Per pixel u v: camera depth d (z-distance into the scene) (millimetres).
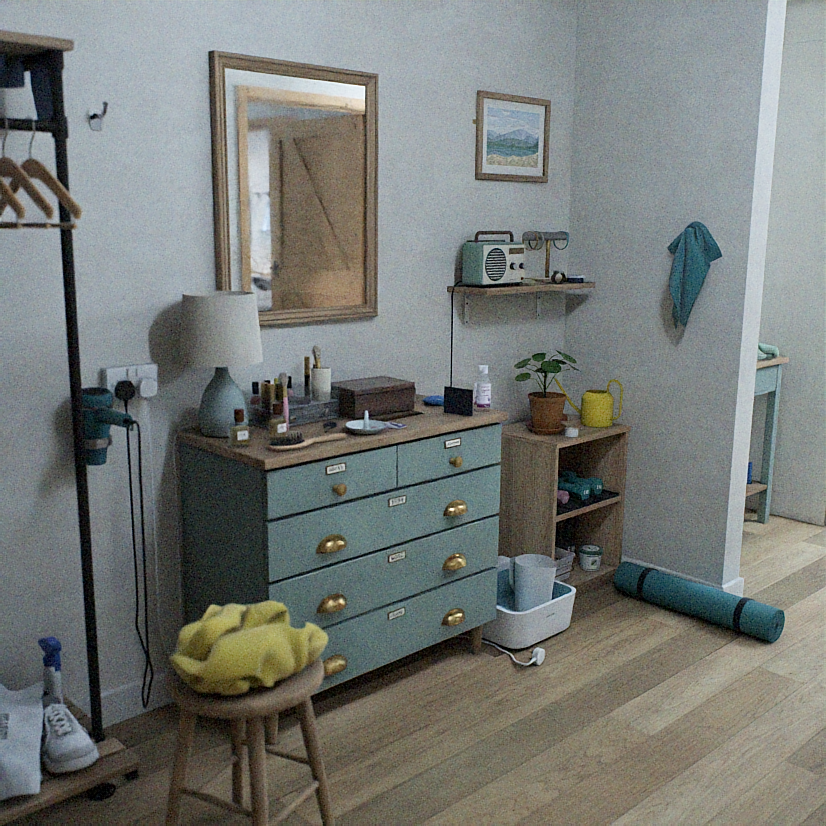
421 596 2788
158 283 2535
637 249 3481
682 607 3367
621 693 2825
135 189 2450
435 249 3219
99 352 2451
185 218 2560
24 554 2396
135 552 2535
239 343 2455
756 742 2566
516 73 3359
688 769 2437
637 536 3648
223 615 1960
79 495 2156
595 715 2699
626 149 3460
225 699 1866
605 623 3315
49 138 2281
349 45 2845
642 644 3153
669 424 3480
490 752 2507
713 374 3325
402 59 2993
